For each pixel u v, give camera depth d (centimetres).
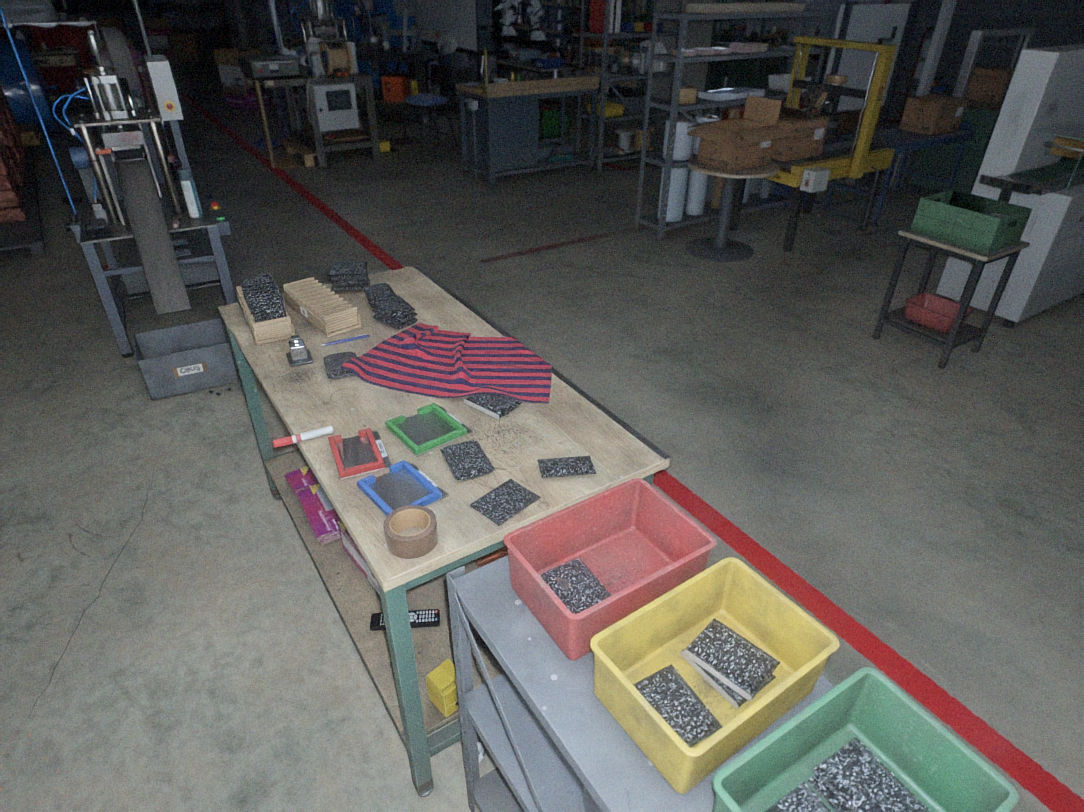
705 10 457.5
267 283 204.3
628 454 156.6
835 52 549.8
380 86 1062.3
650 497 128.3
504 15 953.5
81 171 361.0
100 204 358.0
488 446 158.4
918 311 366.0
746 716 89.2
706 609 115.4
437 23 889.9
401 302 210.3
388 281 239.6
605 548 130.7
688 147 494.5
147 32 1349.8
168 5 1843.5
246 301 204.6
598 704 103.5
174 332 336.4
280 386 179.4
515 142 623.3
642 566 127.0
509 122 610.7
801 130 468.2
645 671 108.0
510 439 160.9
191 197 345.6
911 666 203.1
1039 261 371.8
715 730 98.4
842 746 98.1
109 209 339.4
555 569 120.5
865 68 579.6
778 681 106.9
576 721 101.1
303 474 238.6
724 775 82.6
